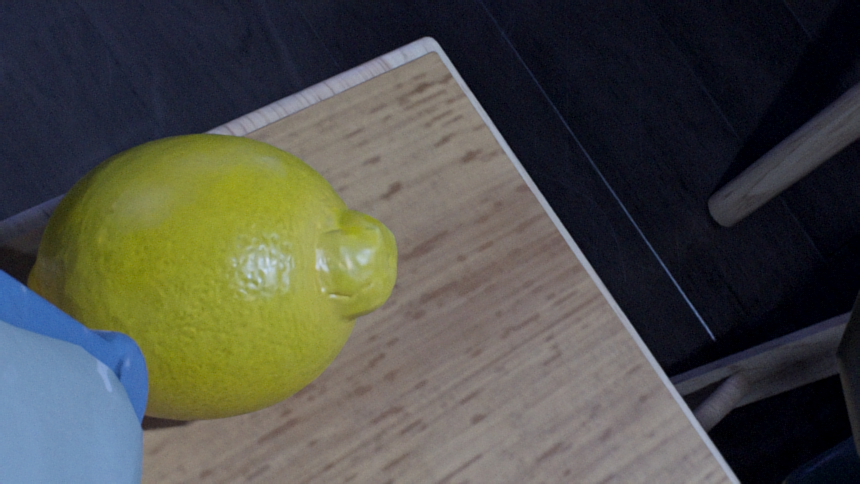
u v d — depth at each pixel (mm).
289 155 499
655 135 1916
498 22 1867
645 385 633
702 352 1815
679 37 2005
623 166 1871
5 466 69
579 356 623
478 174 635
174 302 474
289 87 1685
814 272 1953
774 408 1833
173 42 1638
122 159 496
